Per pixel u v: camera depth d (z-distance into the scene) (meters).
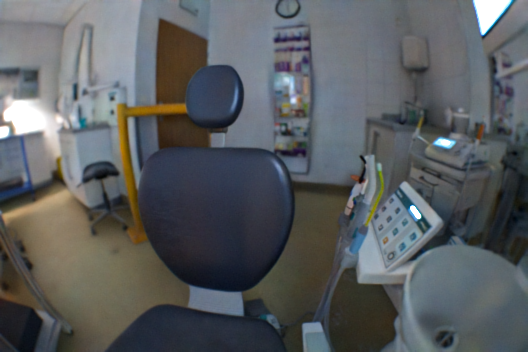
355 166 2.119
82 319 0.486
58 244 0.954
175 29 1.817
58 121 2.202
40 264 0.675
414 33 1.530
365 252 0.355
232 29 2.319
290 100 2.168
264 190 0.494
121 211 1.686
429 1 1.039
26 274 0.292
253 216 0.497
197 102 0.533
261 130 2.443
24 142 1.483
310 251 1.268
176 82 1.978
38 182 1.786
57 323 0.320
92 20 1.676
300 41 2.005
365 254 0.349
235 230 0.502
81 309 0.542
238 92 0.526
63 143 1.538
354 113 2.022
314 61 2.066
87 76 1.449
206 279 0.488
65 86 1.257
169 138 1.965
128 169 1.239
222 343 0.363
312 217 1.738
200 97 0.537
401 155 1.109
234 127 2.565
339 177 2.208
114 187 1.791
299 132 2.133
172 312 0.436
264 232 0.483
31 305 0.350
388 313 0.647
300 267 1.115
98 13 1.607
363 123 2.006
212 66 0.549
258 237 0.486
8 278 0.372
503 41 0.087
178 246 0.502
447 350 0.086
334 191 2.252
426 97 1.465
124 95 1.519
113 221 1.484
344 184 2.200
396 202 0.409
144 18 1.414
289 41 2.021
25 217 1.075
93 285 0.741
